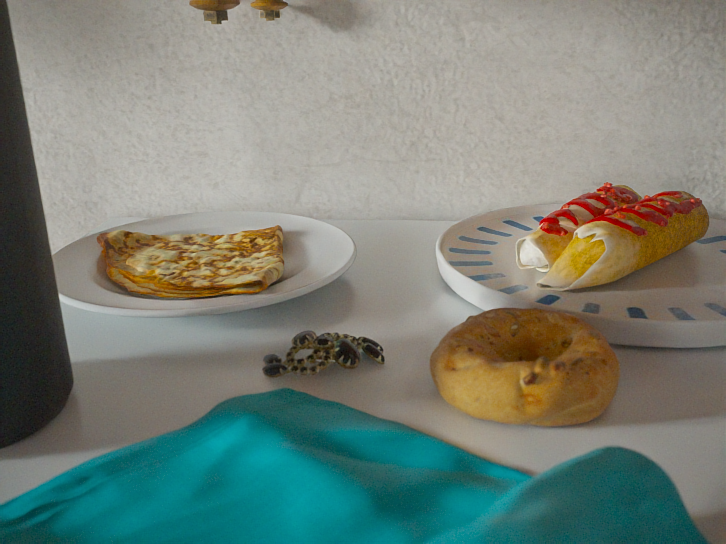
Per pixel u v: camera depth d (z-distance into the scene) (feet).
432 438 0.986
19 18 1.974
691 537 0.765
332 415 1.044
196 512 0.846
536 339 1.132
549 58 1.882
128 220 2.080
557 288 1.404
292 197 2.081
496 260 1.594
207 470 0.923
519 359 1.142
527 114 1.937
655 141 1.930
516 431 1.009
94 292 1.404
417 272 1.628
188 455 0.955
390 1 1.868
